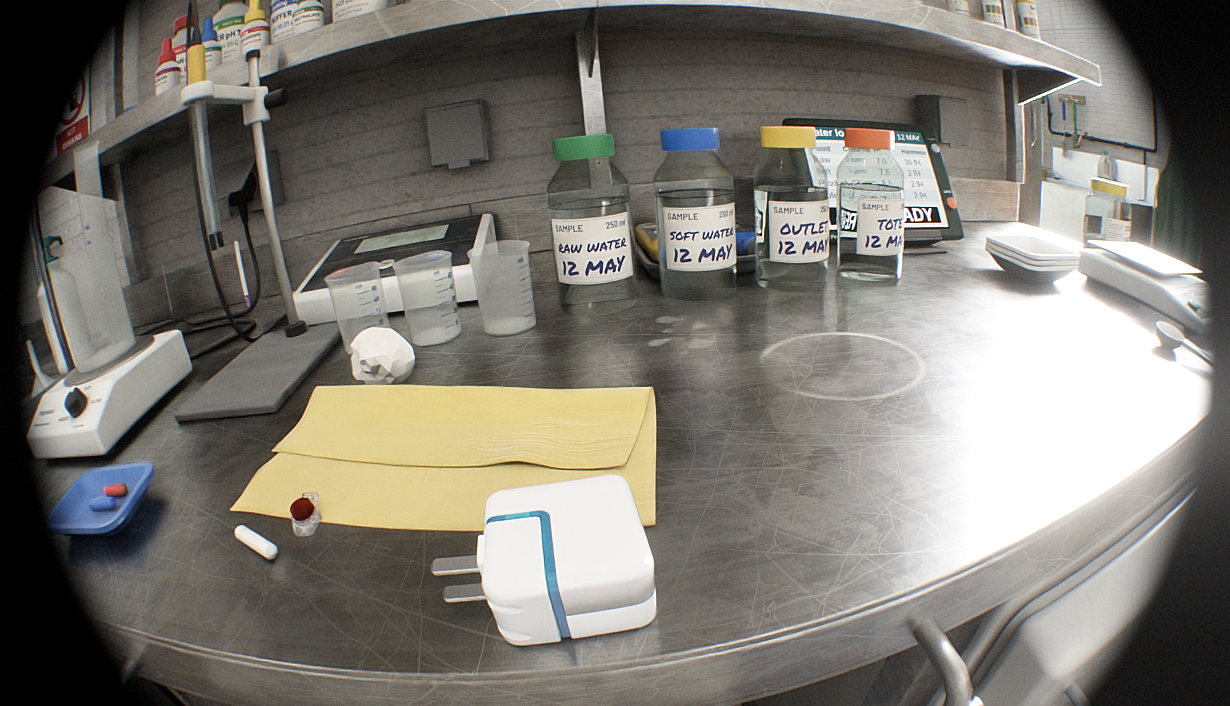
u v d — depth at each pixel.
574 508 0.155
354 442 0.246
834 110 0.613
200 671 0.123
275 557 0.167
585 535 0.143
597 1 0.366
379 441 0.246
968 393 0.235
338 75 0.498
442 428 0.255
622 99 0.587
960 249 0.517
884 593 0.136
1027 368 0.249
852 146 0.388
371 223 0.589
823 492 0.187
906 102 0.615
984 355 0.272
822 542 0.162
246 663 0.121
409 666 0.126
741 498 0.191
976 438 0.199
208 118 0.472
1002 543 0.140
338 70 0.472
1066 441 0.180
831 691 0.445
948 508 0.164
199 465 0.228
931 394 0.241
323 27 0.340
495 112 0.575
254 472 0.224
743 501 0.189
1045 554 0.148
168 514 0.185
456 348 0.360
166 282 0.566
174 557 0.158
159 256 0.565
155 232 0.551
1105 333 0.275
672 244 0.389
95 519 0.168
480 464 0.222
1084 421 0.189
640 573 0.130
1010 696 0.187
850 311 0.360
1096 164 2.075
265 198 0.358
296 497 0.204
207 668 0.122
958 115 0.572
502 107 0.574
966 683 0.117
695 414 0.252
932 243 0.520
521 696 0.131
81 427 0.216
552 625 0.131
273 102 0.328
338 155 0.566
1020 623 0.209
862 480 0.189
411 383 0.312
